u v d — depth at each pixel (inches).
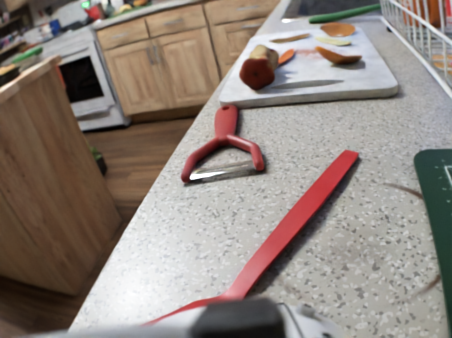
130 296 7.71
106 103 102.51
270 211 9.17
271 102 14.29
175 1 79.42
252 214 9.23
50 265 50.53
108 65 95.58
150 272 8.24
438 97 12.39
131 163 89.55
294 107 13.86
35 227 47.45
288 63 17.24
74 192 56.83
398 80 14.31
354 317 6.13
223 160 11.68
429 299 5.92
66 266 53.52
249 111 14.37
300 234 8.27
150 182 80.00
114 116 105.55
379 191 8.84
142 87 98.11
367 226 7.96
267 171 10.65
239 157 11.63
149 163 87.37
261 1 75.92
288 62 17.38
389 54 17.35
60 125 53.44
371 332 5.76
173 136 96.83
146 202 10.66
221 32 83.11
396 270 6.73
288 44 20.32
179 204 10.23
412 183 8.77
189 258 8.39
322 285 6.94
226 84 16.37
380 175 9.35
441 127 10.63
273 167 10.76
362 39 18.96
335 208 8.72
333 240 7.88
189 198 10.37
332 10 40.24
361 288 6.63
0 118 40.87
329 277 7.06
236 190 10.21
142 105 102.04
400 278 6.54
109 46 91.55
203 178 11.07
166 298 7.49
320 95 13.69
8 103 42.17
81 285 56.69
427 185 8.37
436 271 6.39
